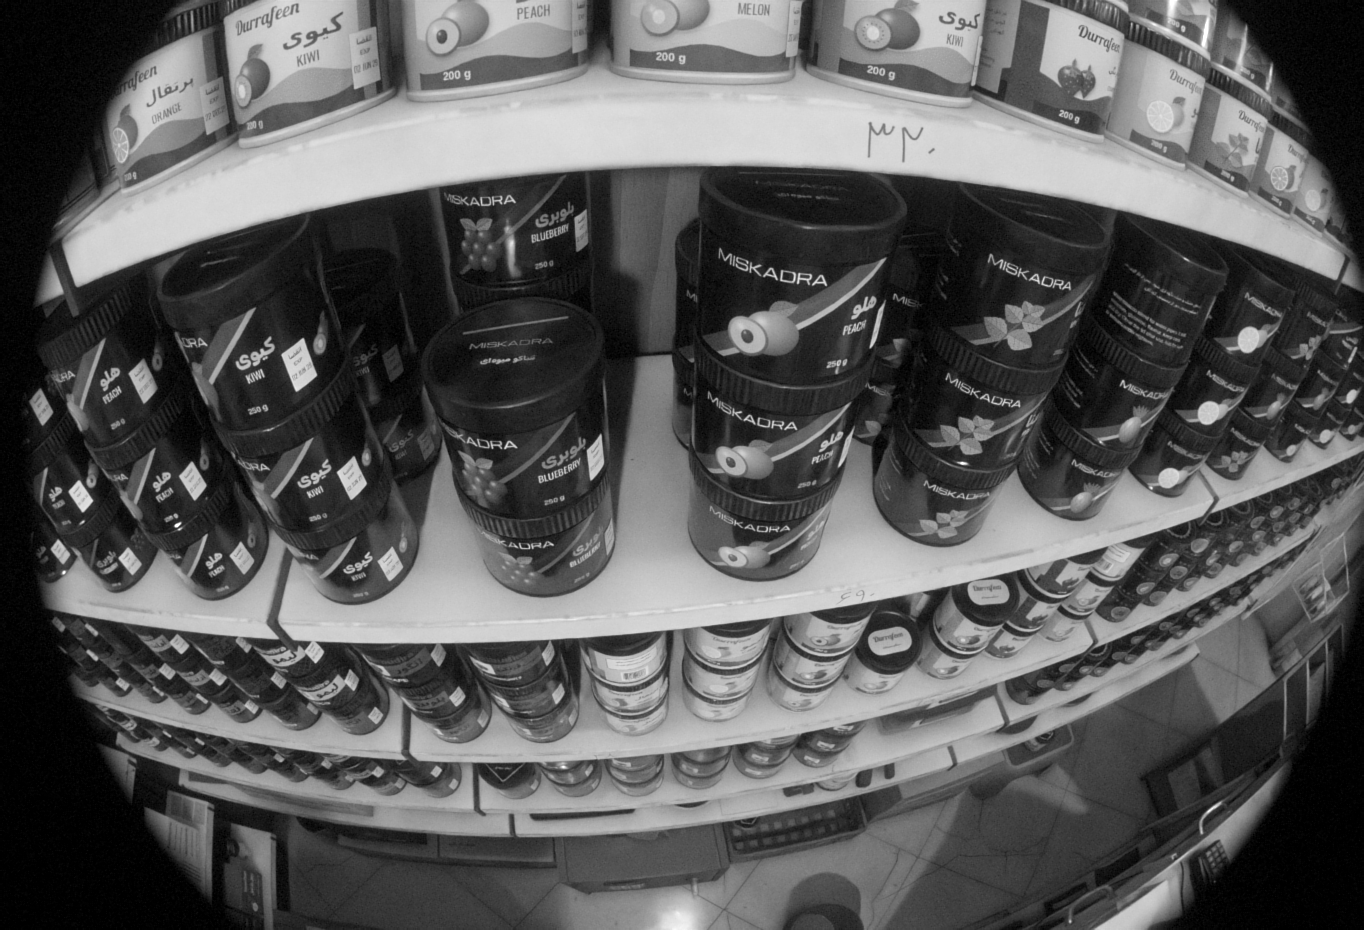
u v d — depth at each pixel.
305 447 0.280
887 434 0.498
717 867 1.152
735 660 0.502
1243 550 0.725
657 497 0.462
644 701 0.530
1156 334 0.330
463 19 0.161
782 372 0.292
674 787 0.813
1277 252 0.255
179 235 0.164
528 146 0.183
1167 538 0.582
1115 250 0.342
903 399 0.414
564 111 0.177
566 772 0.687
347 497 0.318
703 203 0.267
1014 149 0.205
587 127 0.182
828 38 0.206
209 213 0.164
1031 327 0.301
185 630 0.348
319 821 1.083
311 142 0.161
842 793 1.012
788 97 0.186
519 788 0.741
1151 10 0.179
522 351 0.310
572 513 0.347
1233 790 0.935
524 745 0.579
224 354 0.224
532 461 0.306
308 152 0.163
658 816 0.974
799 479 0.343
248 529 0.367
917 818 1.573
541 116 0.177
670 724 0.612
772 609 0.411
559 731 0.576
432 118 0.169
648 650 0.465
